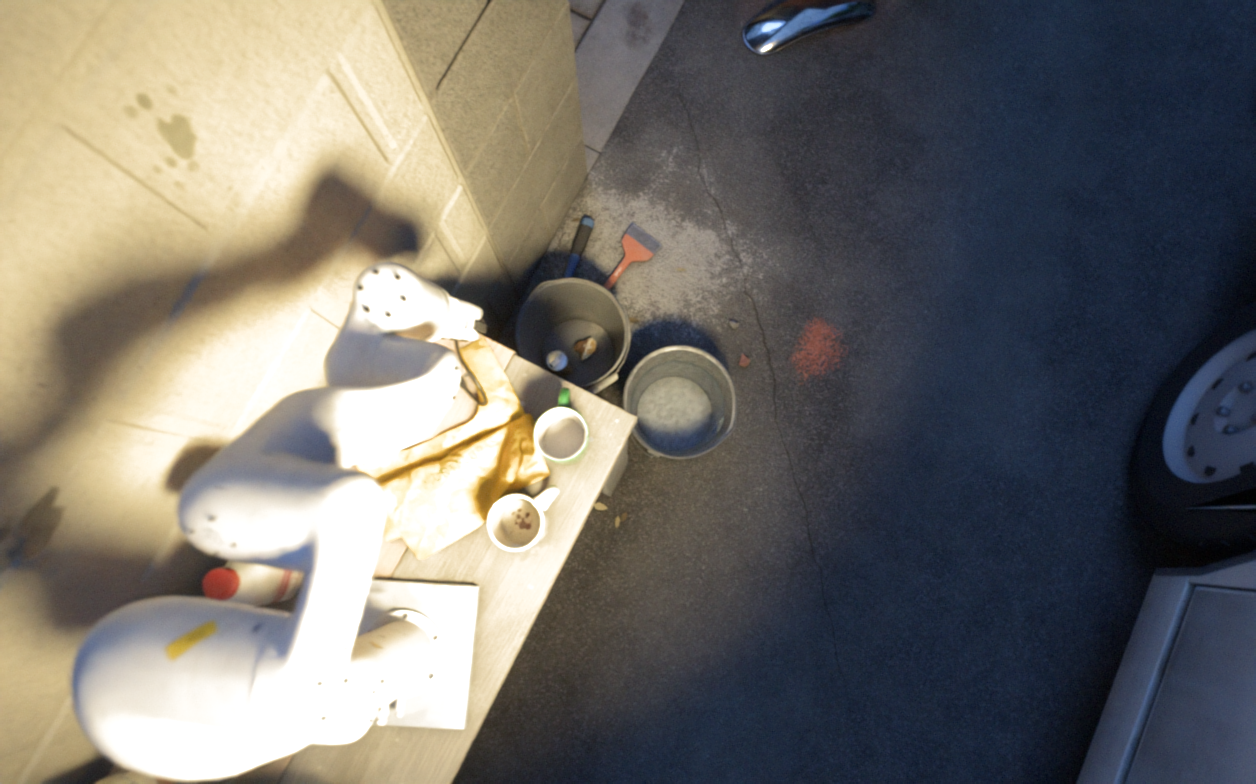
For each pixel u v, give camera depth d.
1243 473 1.472
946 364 1.935
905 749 1.769
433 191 1.181
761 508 1.857
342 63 0.829
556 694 1.770
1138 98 2.078
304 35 0.747
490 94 1.205
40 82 0.526
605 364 1.903
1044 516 1.874
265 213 0.819
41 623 0.792
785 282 1.961
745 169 2.012
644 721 1.763
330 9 0.764
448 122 1.115
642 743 1.755
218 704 0.476
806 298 1.955
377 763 1.035
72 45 0.535
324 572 0.502
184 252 0.735
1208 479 1.611
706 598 1.816
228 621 0.498
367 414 0.655
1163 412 1.808
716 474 1.869
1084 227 2.010
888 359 1.933
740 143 2.024
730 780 1.747
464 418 1.120
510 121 1.334
